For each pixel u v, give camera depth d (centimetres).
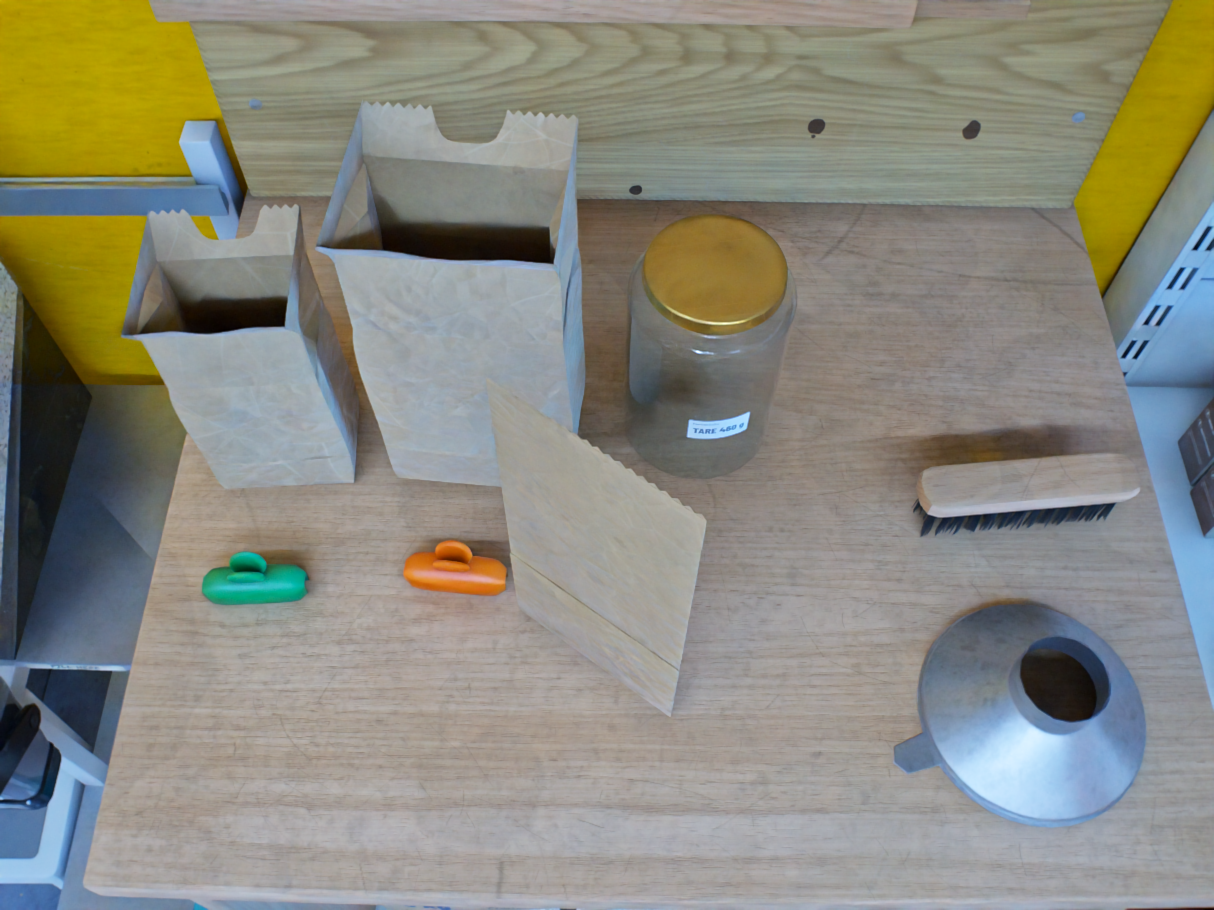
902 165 87.2
